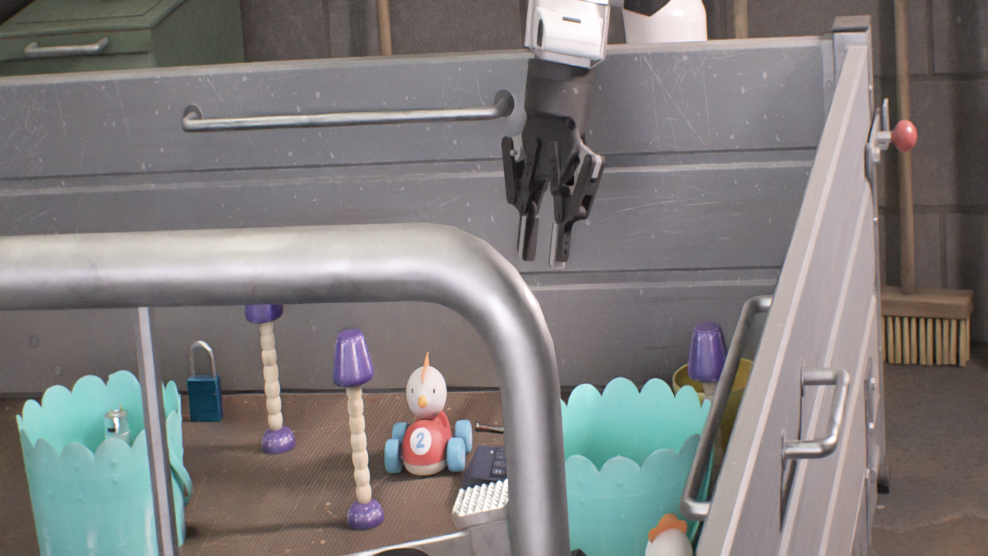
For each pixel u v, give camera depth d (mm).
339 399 3026
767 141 2848
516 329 1171
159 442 1240
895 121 4618
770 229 2872
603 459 2601
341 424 2955
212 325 3067
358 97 2952
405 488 2770
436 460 2783
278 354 3055
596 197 2912
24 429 2703
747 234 2880
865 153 2710
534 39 2674
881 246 4681
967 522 4009
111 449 2597
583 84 2686
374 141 2960
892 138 2766
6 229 3104
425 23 4789
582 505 2440
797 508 2068
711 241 2892
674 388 2736
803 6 4608
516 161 2753
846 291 2496
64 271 1220
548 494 1189
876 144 2760
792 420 2041
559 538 1196
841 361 2438
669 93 2862
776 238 2872
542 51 2690
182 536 2700
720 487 1772
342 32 4833
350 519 2690
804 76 2820
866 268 2718
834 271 2384
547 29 2624
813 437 2190
